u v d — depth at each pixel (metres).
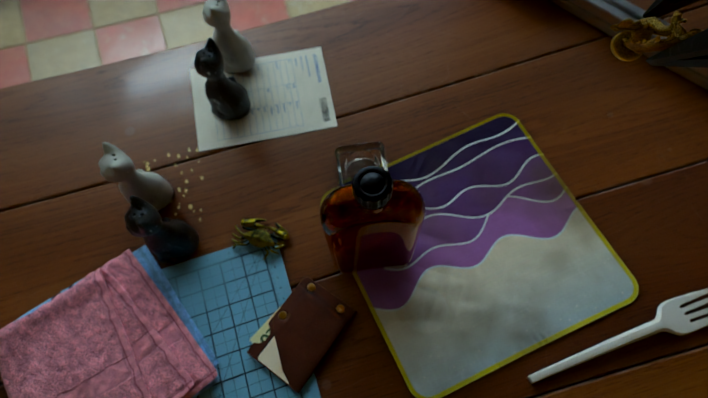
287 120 0.663
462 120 0.656
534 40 0.695
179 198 0.629
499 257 0.587
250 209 0.621
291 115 0.665
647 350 0.551
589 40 0.693
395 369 0.549
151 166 0.645
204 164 0.645
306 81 0.684
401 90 0.675
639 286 0.574
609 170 0.625
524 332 0.557
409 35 0.706
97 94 0.685
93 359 0.536
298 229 0.609
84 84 0.691
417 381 0.542
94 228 0.618
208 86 0.614
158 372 0.533
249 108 0.659
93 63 1.626
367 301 0.573
